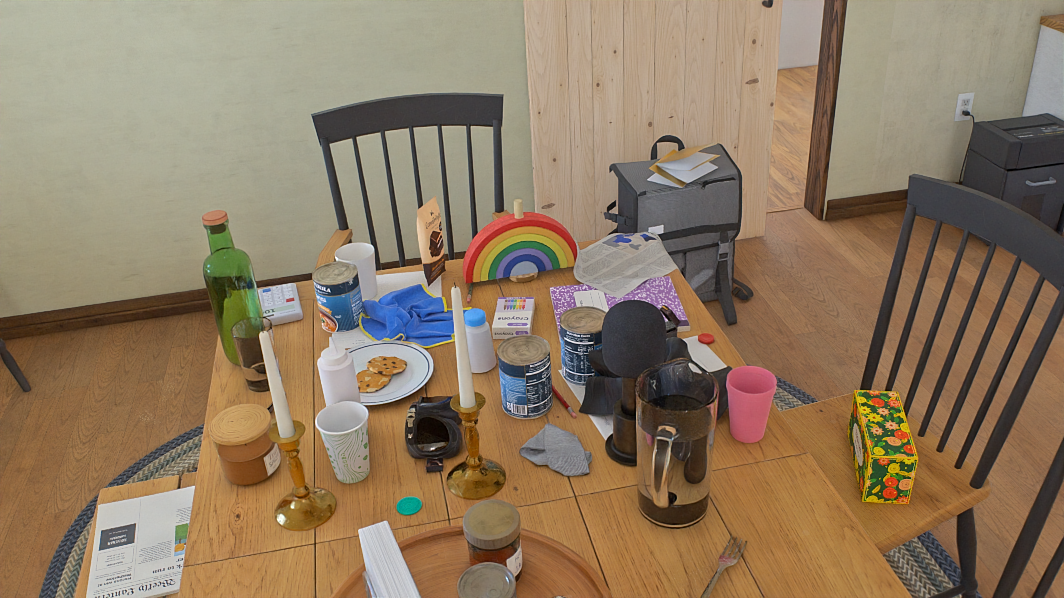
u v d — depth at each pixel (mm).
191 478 1912
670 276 1932
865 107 3577
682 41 3204
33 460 2713
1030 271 3354
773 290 3333
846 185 3737
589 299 1848
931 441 1891
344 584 1193
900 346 1929
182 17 2912
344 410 1436
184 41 2949
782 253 3567
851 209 3784
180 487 1913
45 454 2735
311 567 1285
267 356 1235
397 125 2319
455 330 1279
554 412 1558
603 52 3166
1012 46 3575
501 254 1907
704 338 1716
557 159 3329
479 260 1902
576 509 1357
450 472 1431
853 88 3525
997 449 1715
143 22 2895
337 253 1893
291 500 1377
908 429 1753
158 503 1840
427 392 1626
